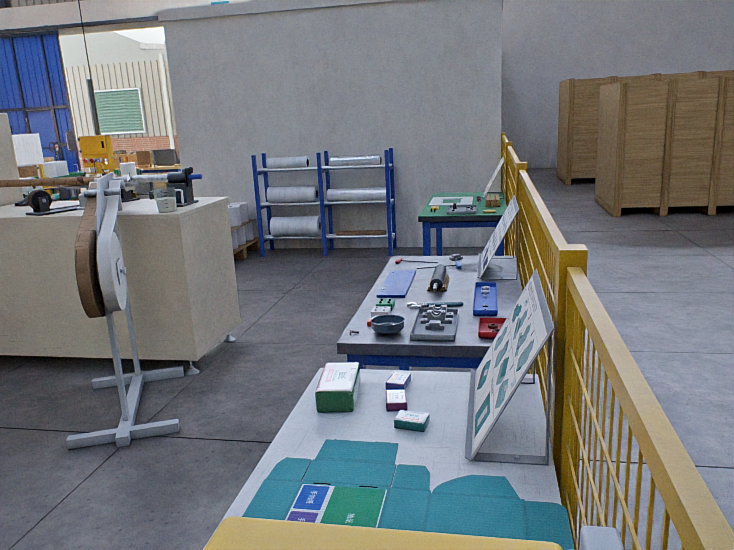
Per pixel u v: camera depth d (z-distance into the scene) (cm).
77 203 424.0
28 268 380.1
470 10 630.0
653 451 54.5
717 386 329.7
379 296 241.0
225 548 10.4
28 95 1705.8
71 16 1630.2
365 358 199.2
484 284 246.9
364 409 150.6
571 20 1410.2
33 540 234.4
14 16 1660.0
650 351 379.9
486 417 129.4
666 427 57.0
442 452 129.9
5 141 434.9
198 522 239.9
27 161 1408.3
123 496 259.3
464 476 120.5
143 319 374.1
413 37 647.1
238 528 10.9
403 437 136.7
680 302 467.7
